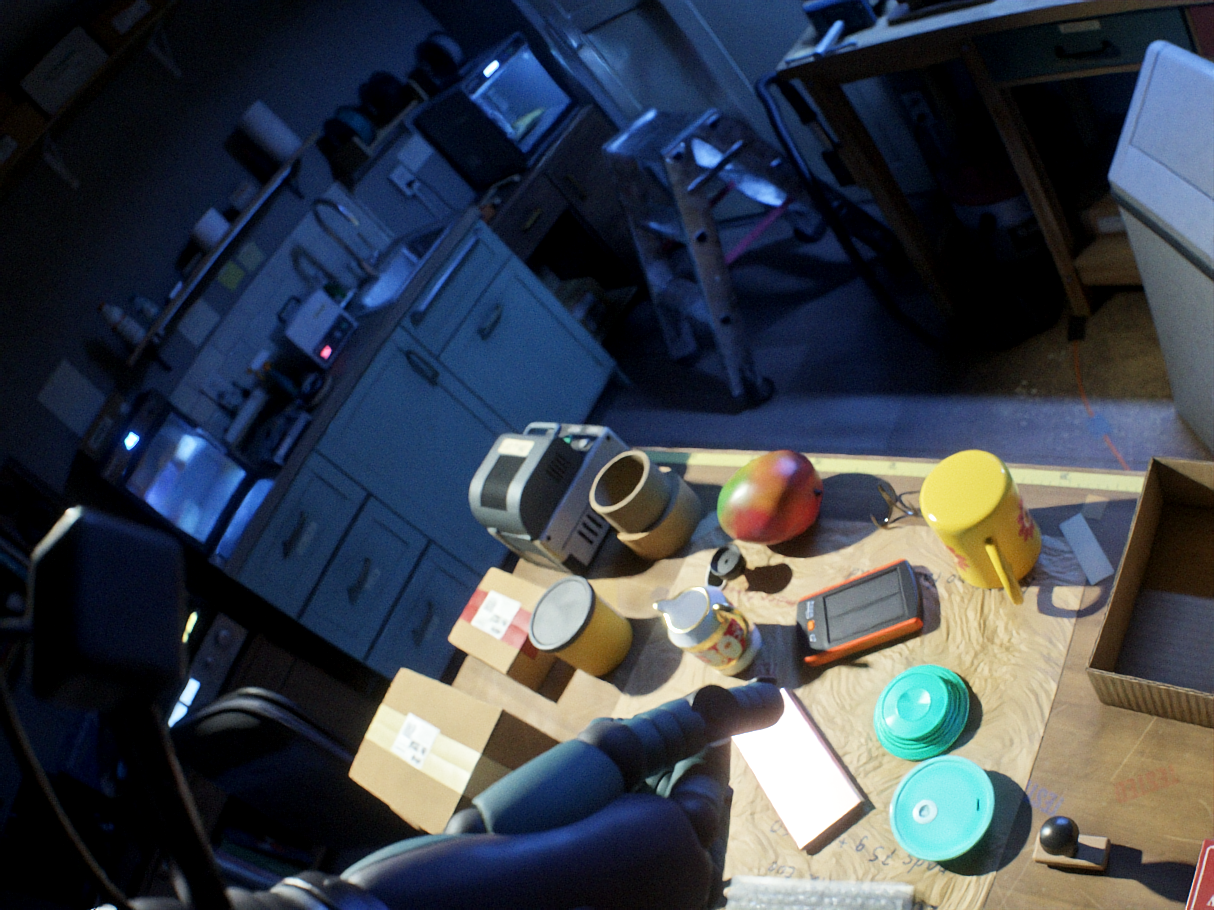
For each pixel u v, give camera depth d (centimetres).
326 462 215.4
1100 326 196.5
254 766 123.4
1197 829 53.4
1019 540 71.6
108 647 9.5
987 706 69.4
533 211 274.7
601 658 94.7
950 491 71.3
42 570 9.9
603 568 107.9
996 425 198.6
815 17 163.2
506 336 256.5
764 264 296.5
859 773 72.6
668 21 247.6
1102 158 202.1
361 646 227.6
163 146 206.1
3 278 172.7
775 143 276.4
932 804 64.9
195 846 11.9
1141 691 57.3
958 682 71.4
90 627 9.3
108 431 194.0
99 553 9.9
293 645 263.5
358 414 221.8
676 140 205.1
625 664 96.2
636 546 101.4
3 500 167.5
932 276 215.3
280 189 241.3
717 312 234.2
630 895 19.9
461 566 251.7
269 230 241.1
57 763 188.1
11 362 179.4
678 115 222.0
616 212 301.9
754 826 75.2
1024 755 65.0
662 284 264.5
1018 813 62.5
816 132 189.0
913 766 70.1
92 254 195.1
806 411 239.3
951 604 77.1
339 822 135.7
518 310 258.7
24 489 172.5
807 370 249.4
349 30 247.3
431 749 90.0
